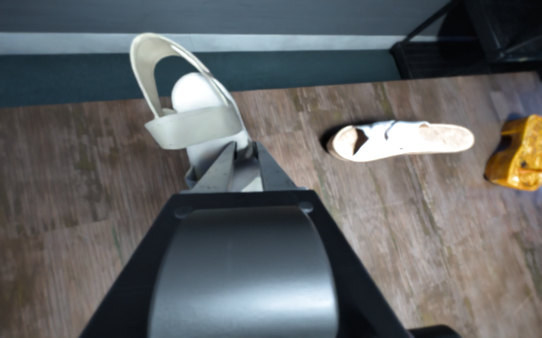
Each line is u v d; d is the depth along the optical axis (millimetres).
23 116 227
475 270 352
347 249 52
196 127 134
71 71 921
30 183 220
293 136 305
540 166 381
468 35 1451
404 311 307
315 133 315
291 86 1190
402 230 328
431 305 320
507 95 448
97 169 237
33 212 217
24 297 205
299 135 308
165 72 1023
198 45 1031
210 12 849
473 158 392
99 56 959
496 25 909
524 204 408
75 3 708
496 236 377
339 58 1307
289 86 1186
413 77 1308
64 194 226
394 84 371
